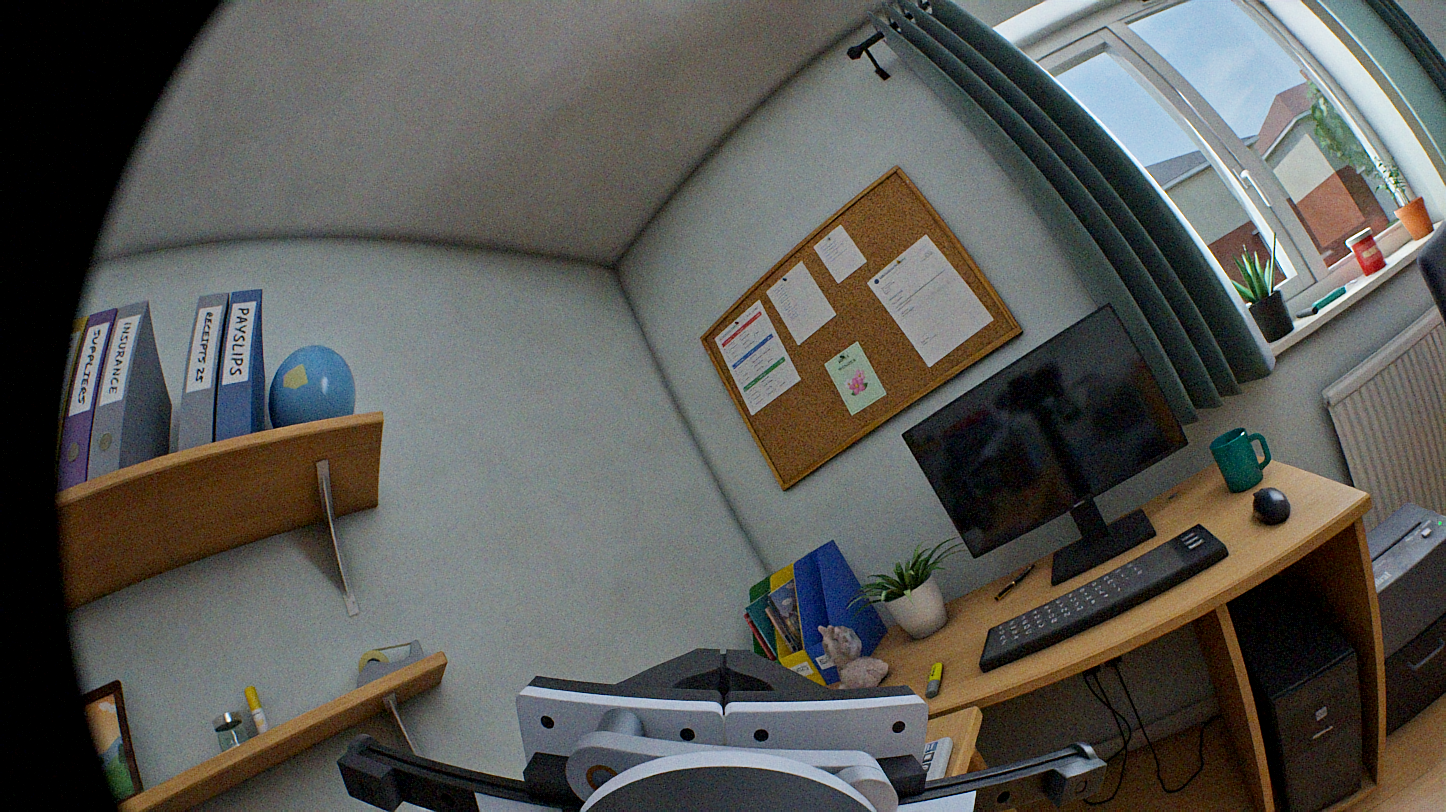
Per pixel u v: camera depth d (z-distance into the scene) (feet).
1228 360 2.641
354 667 1.364
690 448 4.863
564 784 0.201
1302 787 1.586
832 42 3.358
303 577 1.234
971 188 3.358
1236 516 2.024
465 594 2.234
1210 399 2.570
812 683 0.403
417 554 2.024
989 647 2.464
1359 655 1.531
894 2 3.032
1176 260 2.574
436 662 1.500
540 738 0.219
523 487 2.967
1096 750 3.871
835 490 4.429
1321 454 2.647
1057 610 2.377
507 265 3.513
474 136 2.135
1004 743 4.295
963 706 2.173
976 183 3.331
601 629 3.035
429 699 1.715
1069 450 2.903
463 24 1.156
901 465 4.127
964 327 3.625
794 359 4.270
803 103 3.682
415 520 2.086
